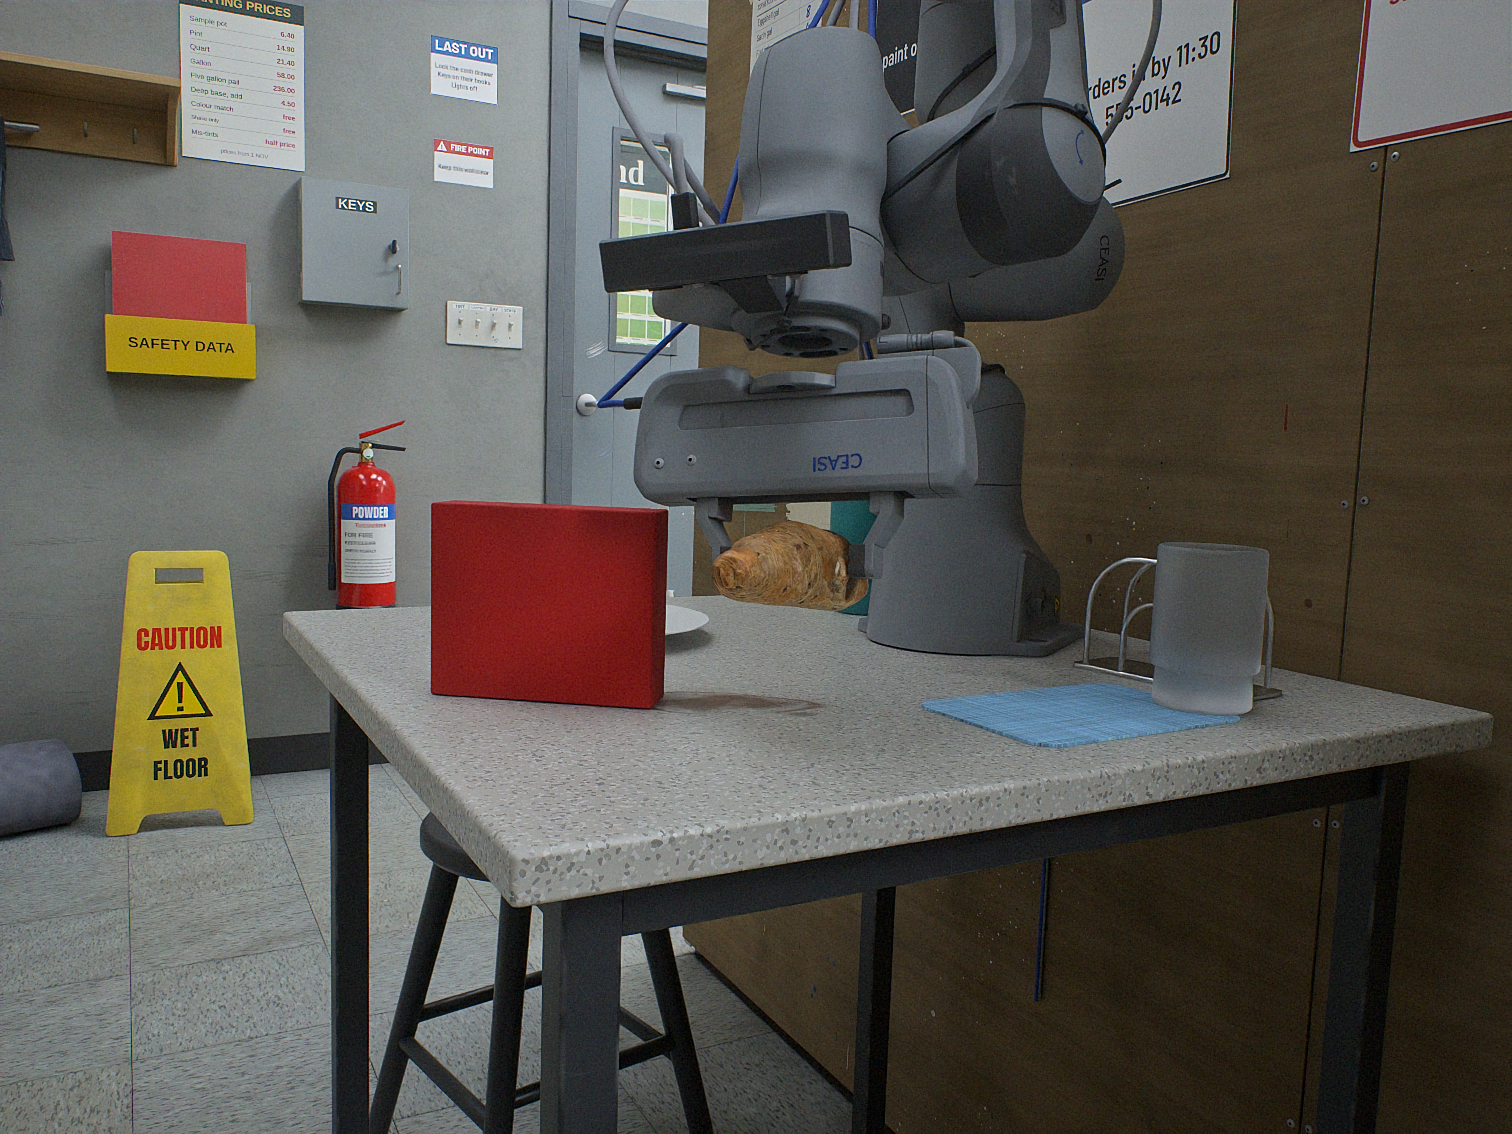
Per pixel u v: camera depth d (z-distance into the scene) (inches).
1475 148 33.46
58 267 108.75
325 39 117.14
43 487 110.11
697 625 38.76
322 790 117.44
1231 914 41.46
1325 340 37.75
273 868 96.37
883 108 27.21
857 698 31.52
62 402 110.07
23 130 105.76
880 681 33.89
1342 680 37.48
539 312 130.25
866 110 26.51
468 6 123.16
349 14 117.91
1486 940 33.66
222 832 104.43
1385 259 35.91
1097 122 46.25
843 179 26.15
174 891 90.96
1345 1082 33.76
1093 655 39.43
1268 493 39.75
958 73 37.72
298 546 121.17
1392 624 35.96
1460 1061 34.40
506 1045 50.64
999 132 25.65
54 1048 67.76
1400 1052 36.02
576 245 134.43
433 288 124.65
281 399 118.89
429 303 124.63
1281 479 39.29
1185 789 26.62
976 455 25.69
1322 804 31.76
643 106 136.34
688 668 34.85
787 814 21.60
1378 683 36.40
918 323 38.87
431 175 123.29
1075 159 25.93
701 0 135.06
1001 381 38.97
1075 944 48.36
